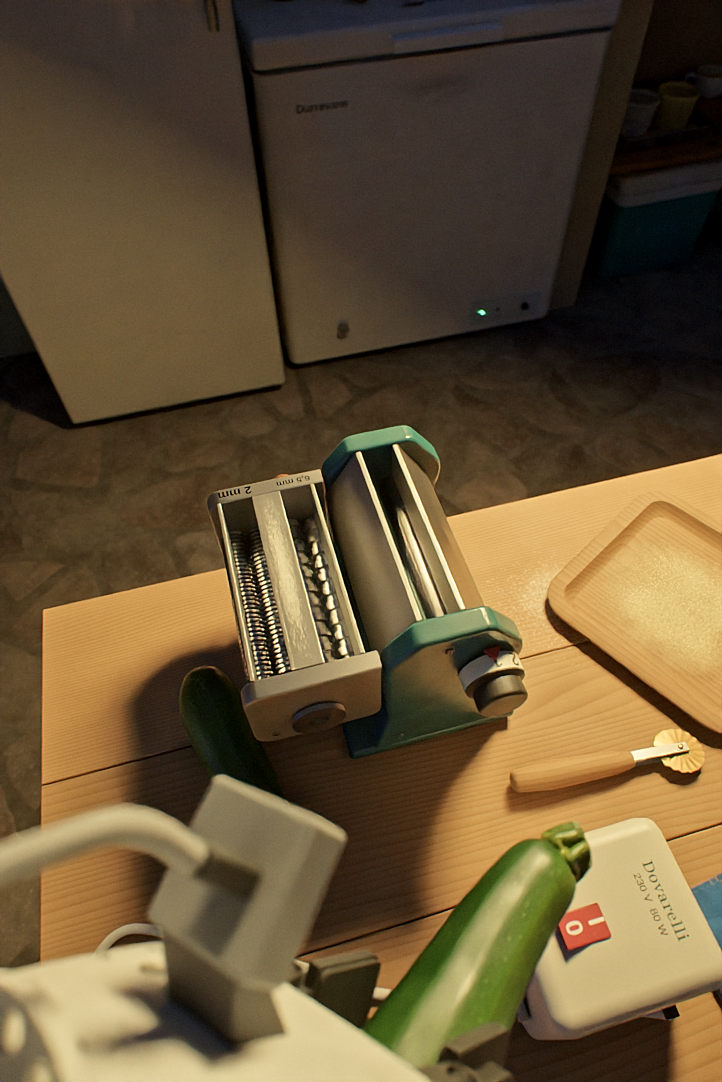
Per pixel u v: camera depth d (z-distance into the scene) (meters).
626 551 0.668
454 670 0.461
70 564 1.659
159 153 1.408
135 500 1.773
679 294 2.250
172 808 0.536
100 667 0.610
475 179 1.710
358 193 1.660
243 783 0.505
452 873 0.505
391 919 0.488
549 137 1.676
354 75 1.457
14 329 2.000
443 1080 0.189
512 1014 0.255
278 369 1.917
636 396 1.966
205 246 1.586
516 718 0.574
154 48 1.268
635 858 0.414
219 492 0.530
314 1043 0.168
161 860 0.514
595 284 2.292
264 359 1.878
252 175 1.491
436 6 1.452
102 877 0.508
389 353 2.101
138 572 1.639
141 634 0.629
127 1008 0.155
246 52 1.447
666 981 0.378
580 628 0.607
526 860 0.292
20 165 1.359
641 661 0.587
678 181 2.078
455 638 0.425
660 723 0.569
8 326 1.988
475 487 1.776
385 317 1.965
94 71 1.271
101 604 0.649
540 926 0.275
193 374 1.855
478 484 1.782
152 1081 0.132
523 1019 0.406
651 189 2.070
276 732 0.475
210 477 1.815
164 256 1.579
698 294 2.247
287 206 1.639
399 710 0.492
